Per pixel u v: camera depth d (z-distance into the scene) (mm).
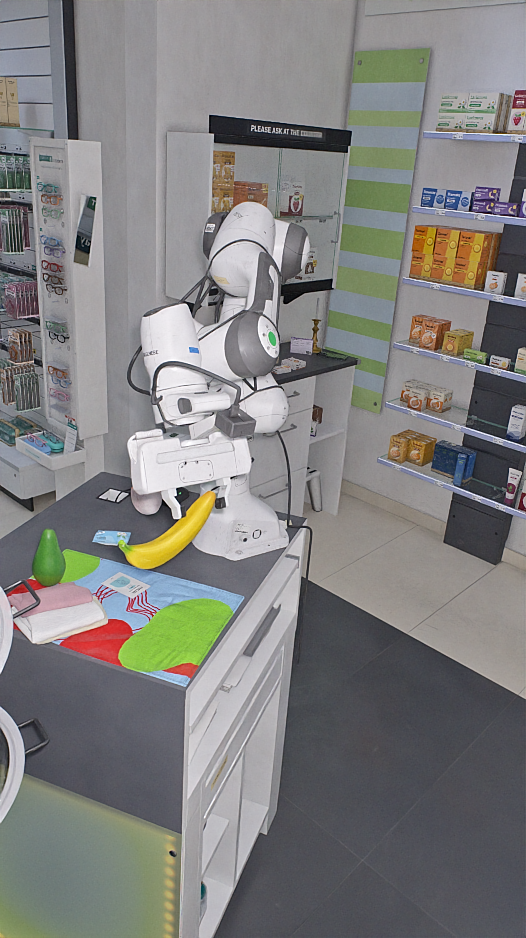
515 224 2905
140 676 1199
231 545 1567
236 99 3063
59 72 3057
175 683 1188
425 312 3570
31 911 1596
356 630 3004
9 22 3273
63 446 3141
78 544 1577
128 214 3077
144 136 2883
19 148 3470
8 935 1670
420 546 3698
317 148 3142
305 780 2265
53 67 3077
